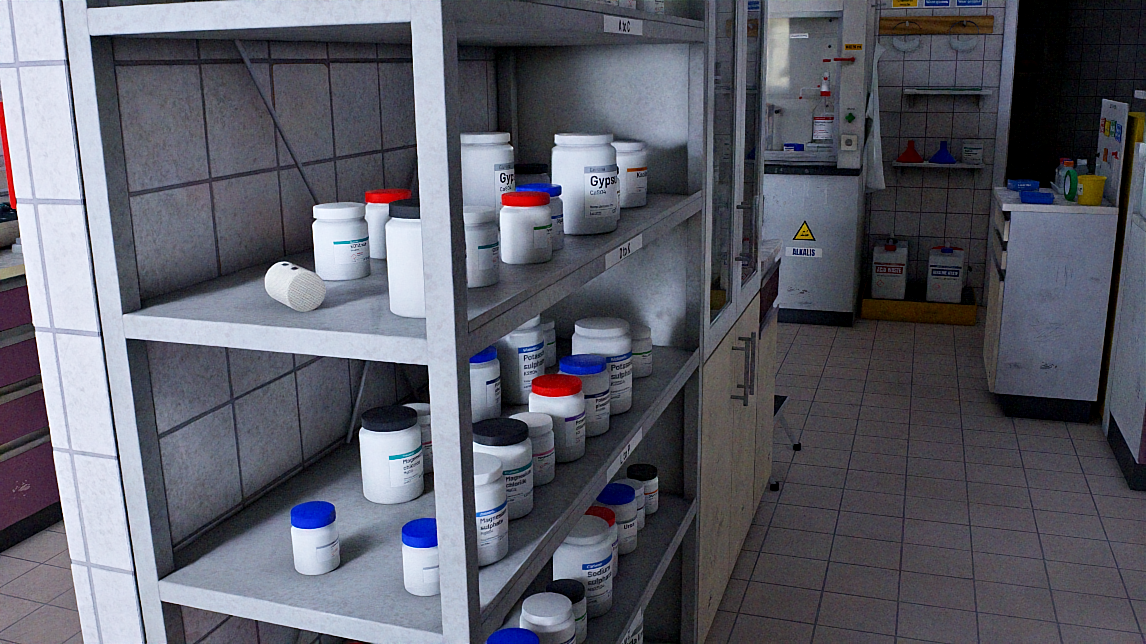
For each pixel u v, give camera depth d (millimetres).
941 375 4805
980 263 6100
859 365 4984
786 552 3088
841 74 5314
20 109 1095
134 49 1153
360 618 1117
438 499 1040
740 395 2697
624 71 2085
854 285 5654
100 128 1069
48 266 1135
